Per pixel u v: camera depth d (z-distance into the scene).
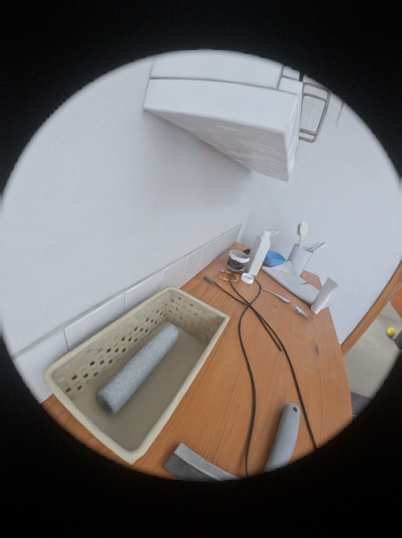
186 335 0.367
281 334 0.446
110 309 0.264
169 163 0.265
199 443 0.213
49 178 0.133
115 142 0.174
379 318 2.602
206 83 0.148
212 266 0.673
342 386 0.341
